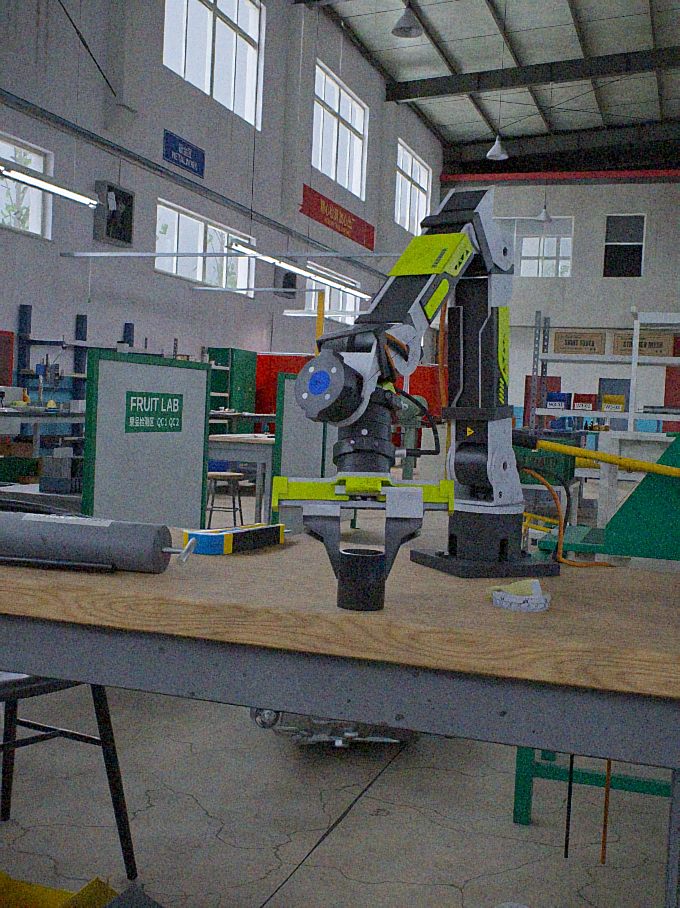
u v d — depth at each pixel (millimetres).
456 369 1315
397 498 1076
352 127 22755
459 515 1332
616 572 1383
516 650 957
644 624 1040
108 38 13181
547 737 994
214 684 1102
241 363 16523
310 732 2967
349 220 22624
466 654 972
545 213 23470
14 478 8016
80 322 12865
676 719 957
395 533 1069
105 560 1191
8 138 11607
